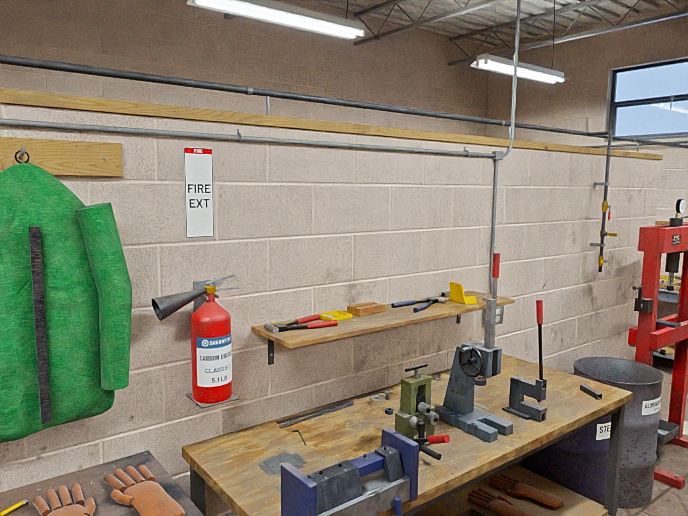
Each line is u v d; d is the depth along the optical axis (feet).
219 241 6.210
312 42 18.284
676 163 18.248
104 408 5.406
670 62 18.446
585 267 11.279
